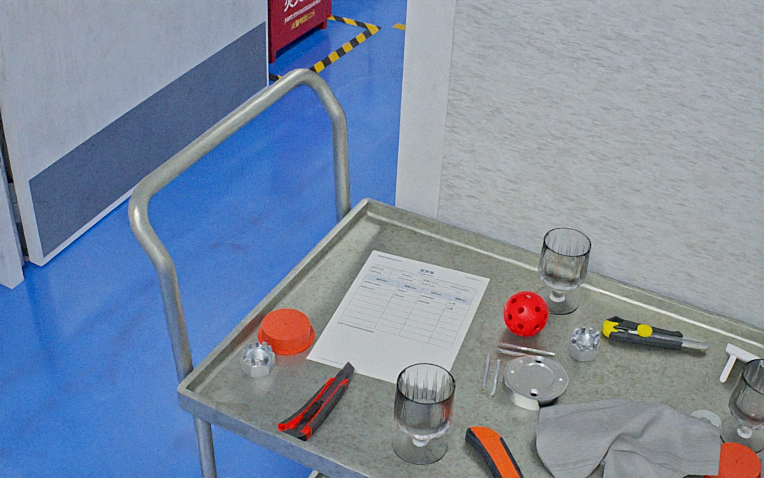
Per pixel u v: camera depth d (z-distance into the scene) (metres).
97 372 2.430
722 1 1.322
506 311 1.518
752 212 1.472
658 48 1.410
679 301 1.589
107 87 2.784
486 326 1.559
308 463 1.316
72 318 2.591
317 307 1.578
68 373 2.420
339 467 1.287
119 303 2.652
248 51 3.451
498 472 1.290
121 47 2.784
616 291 1.630
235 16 3.298
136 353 2.496
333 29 4.164
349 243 1.721
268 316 1.516
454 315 1.577
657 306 1.606
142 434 2.272
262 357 1.468
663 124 1.471
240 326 1.493
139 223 1.286
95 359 2.468
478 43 1.557
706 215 1.516
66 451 2.211
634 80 1.457
